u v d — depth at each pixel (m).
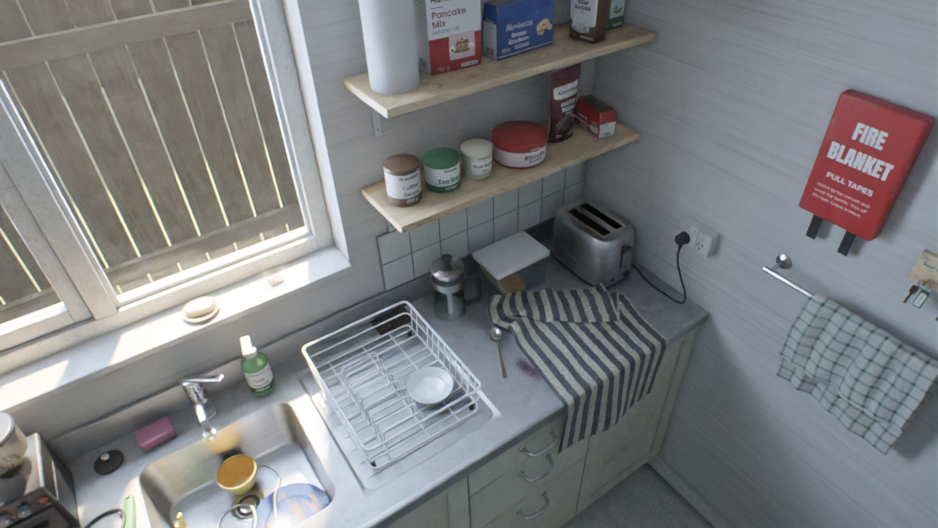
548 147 1.693
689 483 2.226
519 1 1.368
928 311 1.254
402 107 1.225
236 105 2.805
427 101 1.254
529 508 1.823
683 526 2.184
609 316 1.761
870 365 1.320
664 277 1.915
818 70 1.259
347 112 1.402
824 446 1.626
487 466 1.508
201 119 2.743
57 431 1.382
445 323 1.786
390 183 1.424
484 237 1.908
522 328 1.733
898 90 1.144
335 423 1.515
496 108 1.669
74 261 1.303
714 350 1.848
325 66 1.311
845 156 1.241
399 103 1.230
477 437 1.468
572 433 1.647
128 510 1.307
